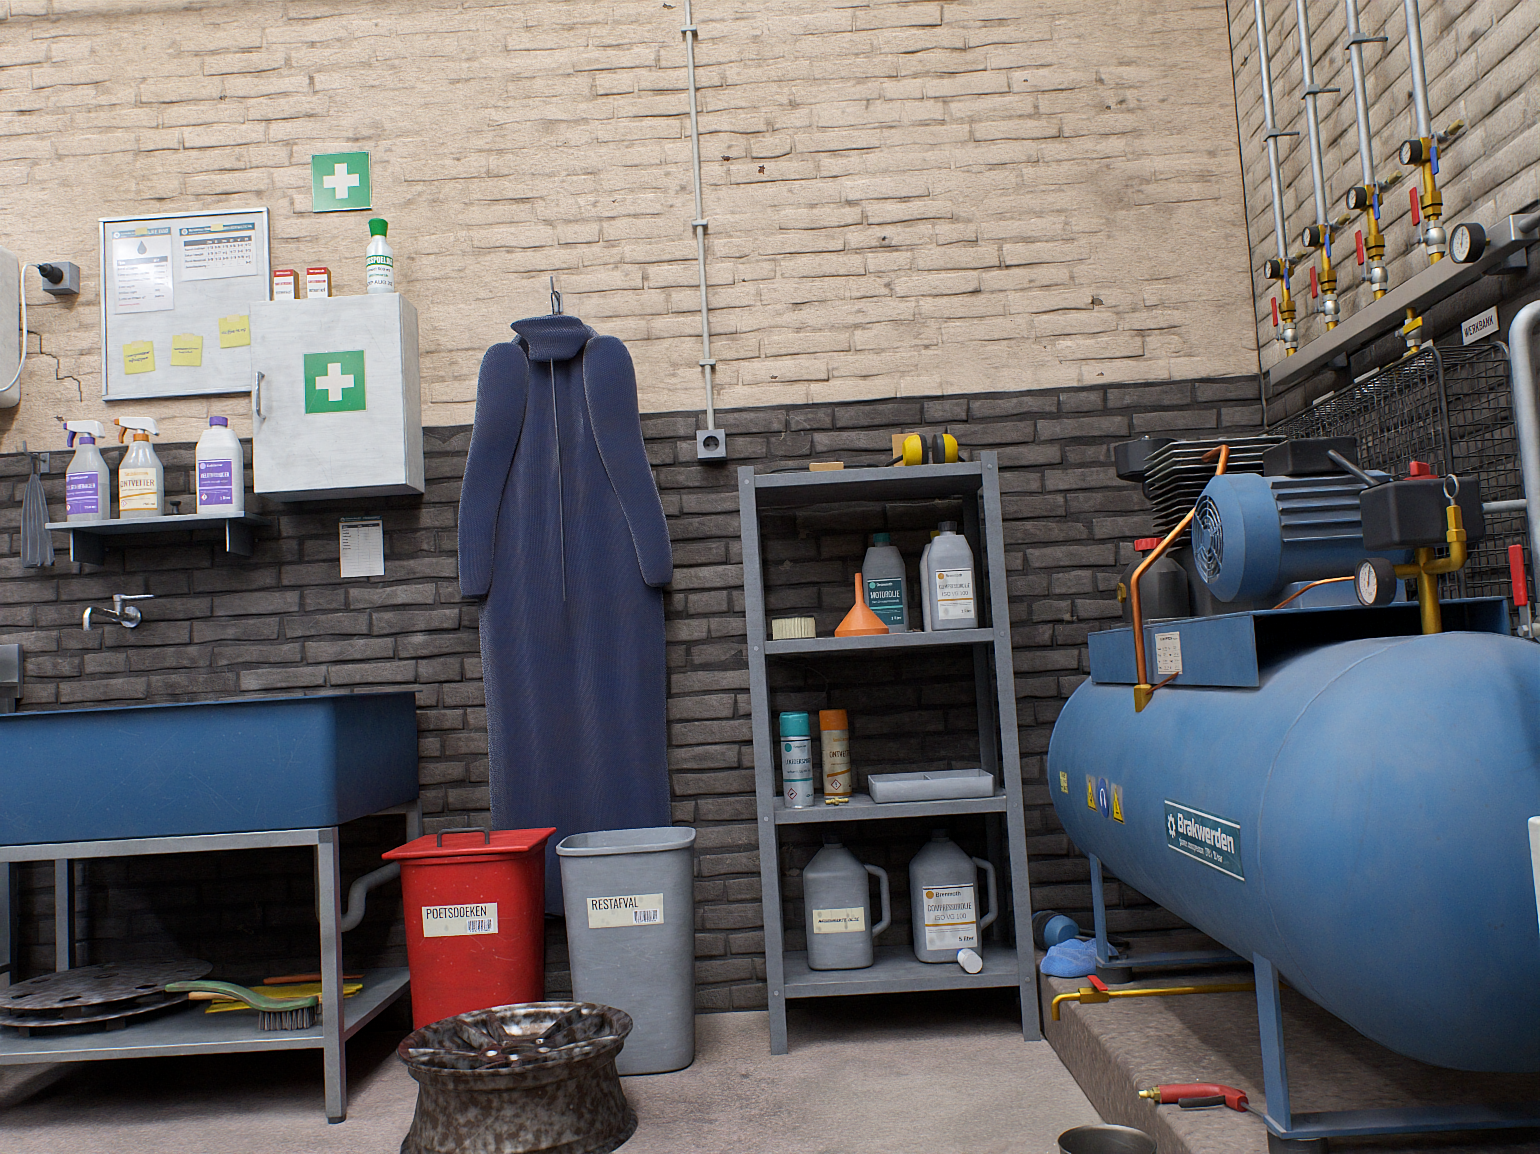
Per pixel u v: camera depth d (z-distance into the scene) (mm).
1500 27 1941
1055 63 3052
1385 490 1468
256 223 3051
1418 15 2073
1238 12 2983
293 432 2872
